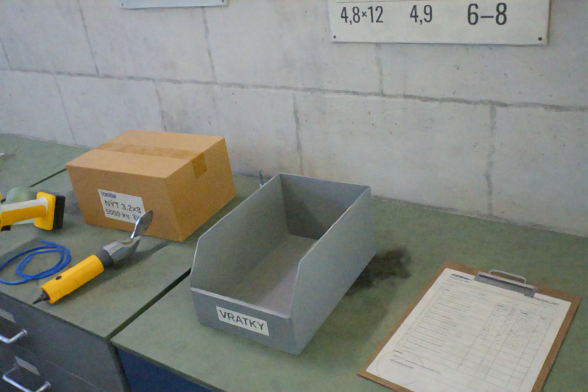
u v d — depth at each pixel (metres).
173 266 1.148
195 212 1.257
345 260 0.980
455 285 0.973
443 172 1.176
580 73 0.949
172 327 0.977
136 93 1.597
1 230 1.248
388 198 1.283
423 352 0.844
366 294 0.990
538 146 1.043
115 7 1.487
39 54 1.766
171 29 1.413
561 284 0.948
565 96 0.979
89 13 1.553
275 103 1.338
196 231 1.264
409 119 1.163
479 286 0.963
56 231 1.349
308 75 1.251
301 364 0.860
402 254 1.084
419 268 1.038
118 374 1.024
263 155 1.435
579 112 0.978
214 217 1.311
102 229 1.329
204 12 1.331
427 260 1.056
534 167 1.065
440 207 1.218
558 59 0.958
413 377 0.803
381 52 1.130
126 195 1.242
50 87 1.814
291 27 1.219
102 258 1.132
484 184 1.137
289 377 0.840
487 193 1.142
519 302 0.915
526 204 1.107
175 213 1.198
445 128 1.129
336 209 1.096
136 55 1.526
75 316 1.040
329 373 0.837
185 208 1.225
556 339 0.835
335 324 0.931
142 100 1.596
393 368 0.823
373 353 0.857
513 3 0.953
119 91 1.634
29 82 1.867
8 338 1.259
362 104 1.209
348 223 0.971
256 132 1.413
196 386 0.881
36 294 1.121
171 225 1.217
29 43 1.769
